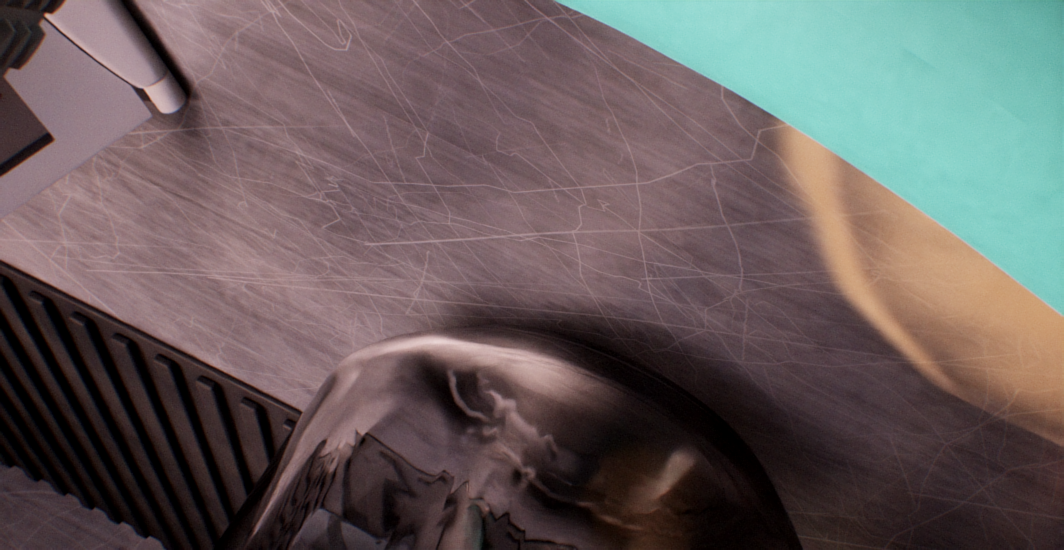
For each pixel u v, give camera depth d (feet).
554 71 0.698
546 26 0.671
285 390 1.282
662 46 0.445
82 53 0.838
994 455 0.807
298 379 1.242
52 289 1.338
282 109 0.855
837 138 0.439
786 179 0.684
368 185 0.885
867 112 0.420
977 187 0.426
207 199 1.014
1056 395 0.730
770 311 0.790
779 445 0.921
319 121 0.846
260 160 0.925
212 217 1.037
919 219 0.662
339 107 0.822
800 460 0.925
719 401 0.908
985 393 0.759
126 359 1.369
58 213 1.175
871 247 0.698
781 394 0.863
